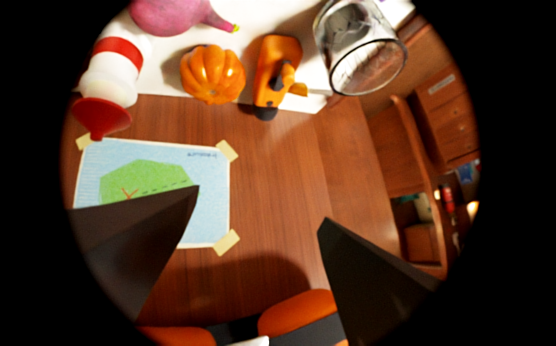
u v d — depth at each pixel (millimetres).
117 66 142
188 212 63
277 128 362
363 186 985
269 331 183
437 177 1535
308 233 316
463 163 1206
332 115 1071
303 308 203
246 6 181
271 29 212
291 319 190
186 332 164
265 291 259
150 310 197
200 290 228
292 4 185
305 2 183
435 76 1383
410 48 1122
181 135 285
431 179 1472
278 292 265
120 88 147
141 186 240
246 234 276
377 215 960
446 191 1397
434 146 1549
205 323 216
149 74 246
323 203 348
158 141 268
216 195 276
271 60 216
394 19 204
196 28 196
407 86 1549
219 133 311
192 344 149
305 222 320
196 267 236
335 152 983
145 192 239
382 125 1953
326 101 367
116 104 134
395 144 1818
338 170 949
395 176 1818
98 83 132
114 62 140
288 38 215
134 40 156
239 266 257
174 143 277
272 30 214
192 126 297
